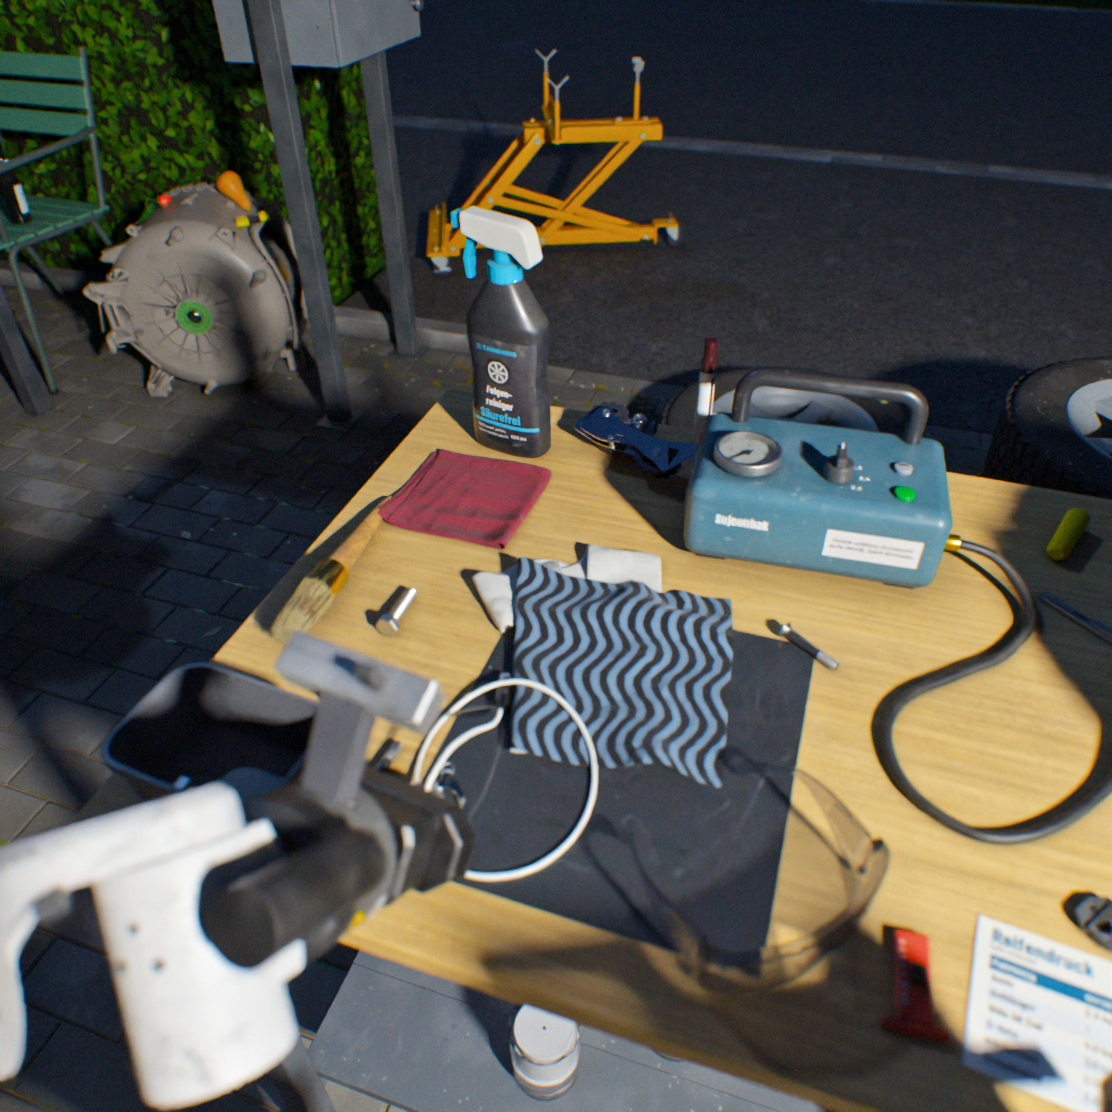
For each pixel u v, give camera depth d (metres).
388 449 2.457
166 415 2.613
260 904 0.353
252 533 2.172
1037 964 0.573
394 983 1.126
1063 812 0.662
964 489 0.983
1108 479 1.532
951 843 0.644
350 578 0.877
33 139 3.085
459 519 0.942
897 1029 0.540
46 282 3.315
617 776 0.692
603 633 0.803
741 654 0.791
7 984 0.386
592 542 0.917
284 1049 0.384
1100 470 1.548
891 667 0.778
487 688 0.747
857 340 2.945
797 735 0.721
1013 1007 0.552
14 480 2.360
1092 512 0.949
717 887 0.619
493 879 0.623
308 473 2.371
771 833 0.651
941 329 3.005
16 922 0.358
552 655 0.781
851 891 0.616
